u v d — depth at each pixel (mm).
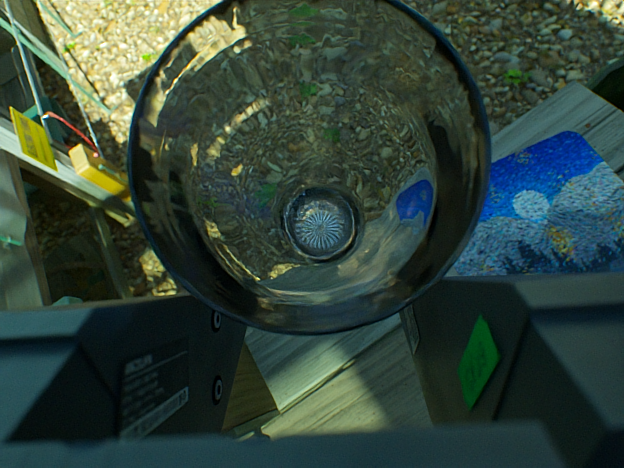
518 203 407
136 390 58
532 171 416
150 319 64
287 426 383
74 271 1398
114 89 1890
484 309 56
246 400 334
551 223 390
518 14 1424
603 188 391
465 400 67
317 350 404
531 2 1445
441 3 1534
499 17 1450
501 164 429
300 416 383
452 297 71
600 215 381
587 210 386
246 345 423
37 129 987
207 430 87
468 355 63
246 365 386
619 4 1344
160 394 65
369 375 382
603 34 1314
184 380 76
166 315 70
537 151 424
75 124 1857
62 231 1608
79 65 2022
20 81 1695
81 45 2065
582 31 1326
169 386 69
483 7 1495
